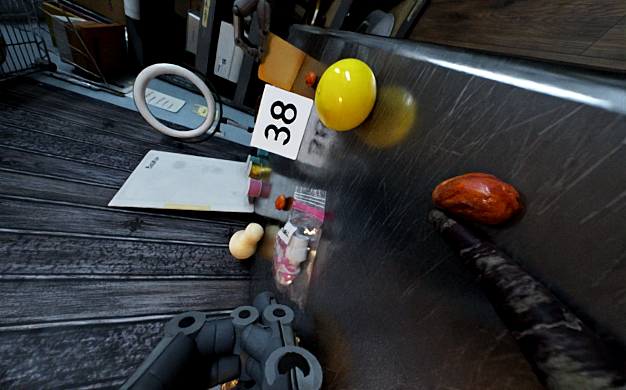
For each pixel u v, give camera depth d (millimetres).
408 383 126
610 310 71
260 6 379
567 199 84
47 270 375
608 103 80
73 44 789
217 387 365
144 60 1248
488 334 98
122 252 452
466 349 104
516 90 107
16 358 294
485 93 120
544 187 91
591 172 80
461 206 105
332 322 201
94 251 430
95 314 363
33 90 682
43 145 554
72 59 823
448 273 118
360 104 184
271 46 460
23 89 666
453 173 127
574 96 89
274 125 379
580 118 86
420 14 1272
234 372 94
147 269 451
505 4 852
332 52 340
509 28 821
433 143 143
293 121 377
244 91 1339
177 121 957
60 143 582
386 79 203
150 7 1181
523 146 100
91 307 367
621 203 73
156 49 1391
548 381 67
